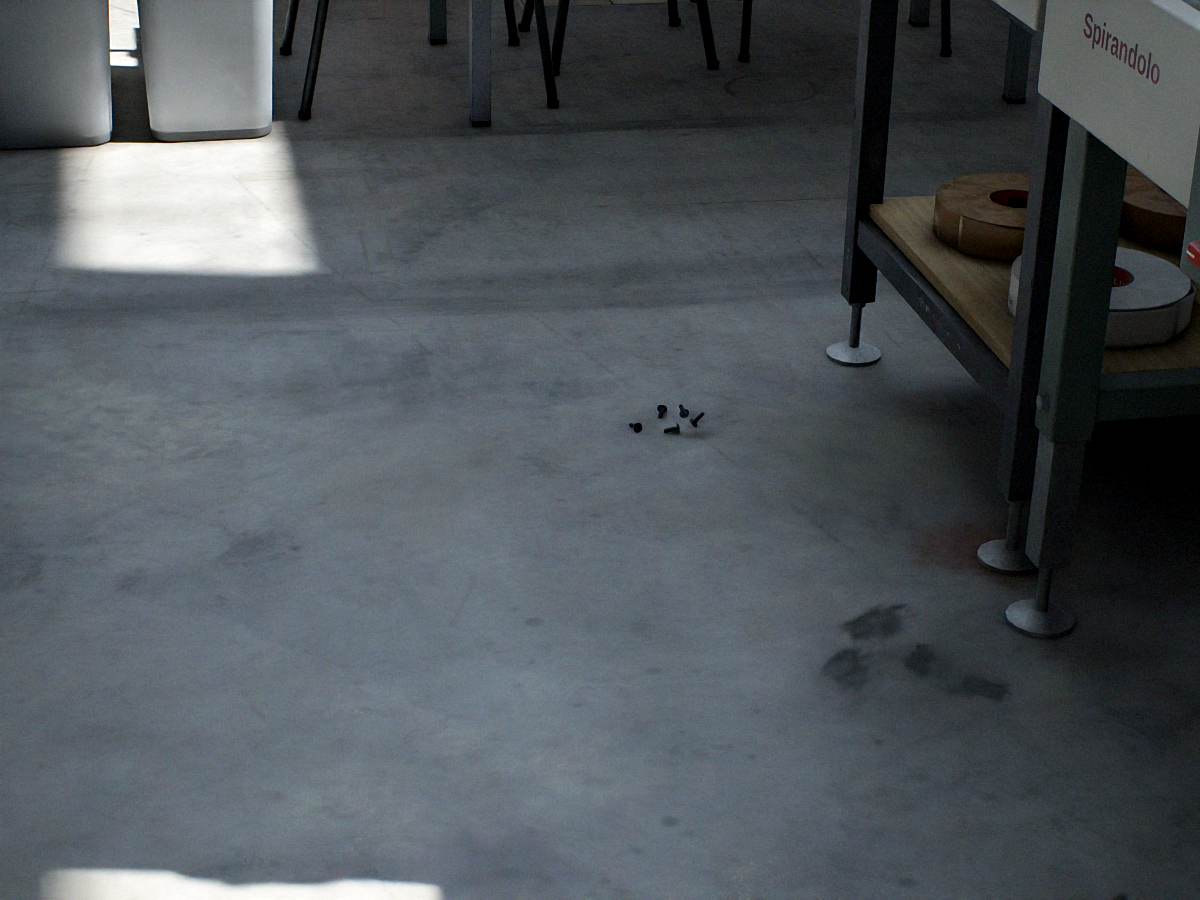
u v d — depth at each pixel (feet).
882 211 10.138
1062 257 7.751
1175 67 6.654
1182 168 6.661
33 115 12.991
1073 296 7.730
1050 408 7.954
